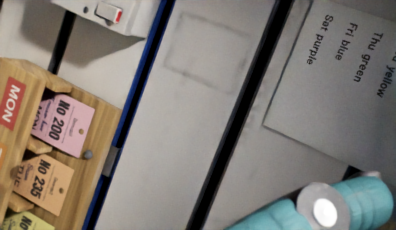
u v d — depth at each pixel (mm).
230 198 390
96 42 449
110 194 444
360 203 130
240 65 385
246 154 383
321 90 354
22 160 466
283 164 370
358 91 343
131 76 432
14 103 442
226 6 390
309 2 359
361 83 342
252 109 380
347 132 346
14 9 496
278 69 371
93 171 437
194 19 403
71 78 463
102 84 447
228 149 406
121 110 431
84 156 441
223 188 392
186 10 406
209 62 397
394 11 333
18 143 441
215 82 395
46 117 453
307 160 361
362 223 130
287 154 368
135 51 430
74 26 461
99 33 447
